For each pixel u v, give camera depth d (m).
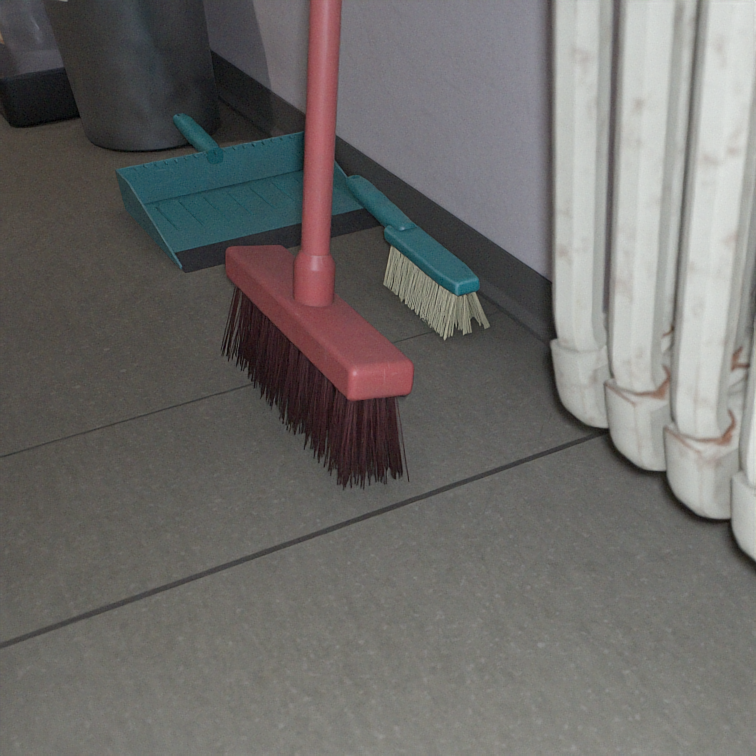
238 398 1.035
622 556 0.859
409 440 0.981
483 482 0.933
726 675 0.762
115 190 1.413
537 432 0.989
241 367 1.038
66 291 1.202
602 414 0.724
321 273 0.912
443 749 0.714
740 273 0.561
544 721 0.731
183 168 1.374
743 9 0.472
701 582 0.835
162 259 1.260
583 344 0.689
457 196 1.173
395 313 1.159
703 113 0.505
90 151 1.516
